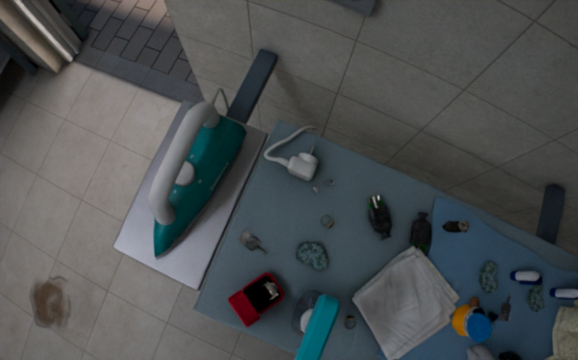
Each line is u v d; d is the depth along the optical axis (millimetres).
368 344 562
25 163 1507
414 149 849
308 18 558
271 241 592
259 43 692
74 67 1618
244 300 503
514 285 586
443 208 612
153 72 1621
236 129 585
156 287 1423
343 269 587
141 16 1687
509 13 369
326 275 584
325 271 585
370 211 594
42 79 1600
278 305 571
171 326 1392
